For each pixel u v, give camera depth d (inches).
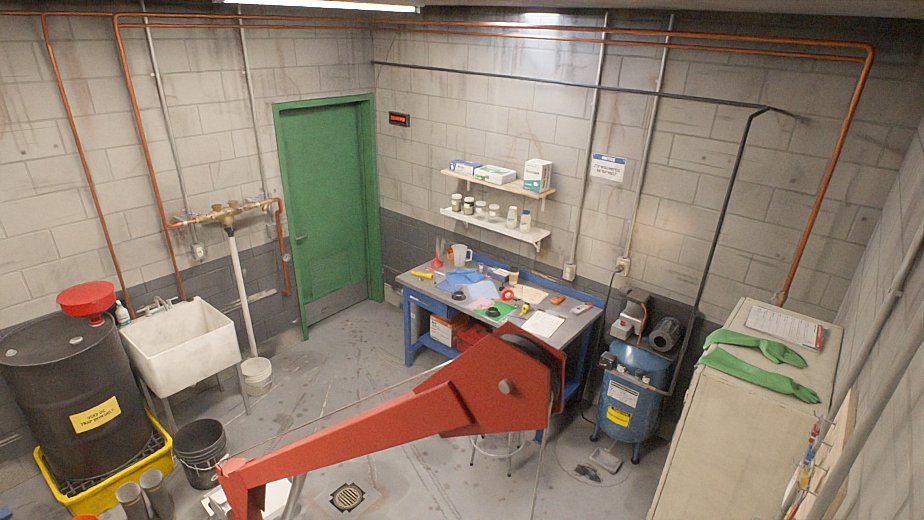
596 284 143.93
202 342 128.55
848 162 96.83
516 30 132.44
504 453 140.19
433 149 166.28
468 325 169.38
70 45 104.91
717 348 74.40
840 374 67.13
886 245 71.27
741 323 82.05
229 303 155.67
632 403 127.23
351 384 164.29
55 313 115.81
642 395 126.16
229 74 133.44
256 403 154.35
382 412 33.38
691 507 78.25
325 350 180.54
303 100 153.59
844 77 92.71
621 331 126.38
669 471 78.61
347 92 165.28
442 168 166.64
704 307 125.79
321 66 154.56
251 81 138.80
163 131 125.11
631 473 135.24
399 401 32.31
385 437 34.32
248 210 150.77
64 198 112.95
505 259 162.75
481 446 142.23
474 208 163.33
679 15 106.88
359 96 169.17
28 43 99.39
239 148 142.33
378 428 34.52
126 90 115.87
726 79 105.45
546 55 129.56
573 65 125.89
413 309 176.80
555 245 148.37
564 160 136.81
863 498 33.65
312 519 119.16
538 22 127.80
